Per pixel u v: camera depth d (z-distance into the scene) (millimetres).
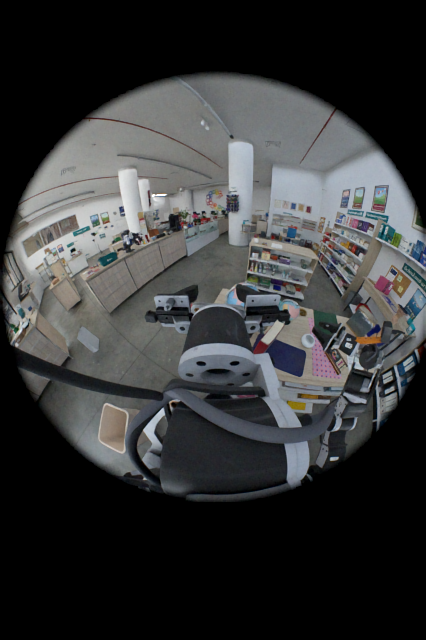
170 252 3167
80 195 2727
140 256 2281
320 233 4076
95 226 5341
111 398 763
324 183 3034
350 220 1679
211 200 11888
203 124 1251
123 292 2055
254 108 712
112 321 1760
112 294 1814
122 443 286
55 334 869
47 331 675
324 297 2143
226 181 8355
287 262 1920
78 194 2642
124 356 1274
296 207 4472
